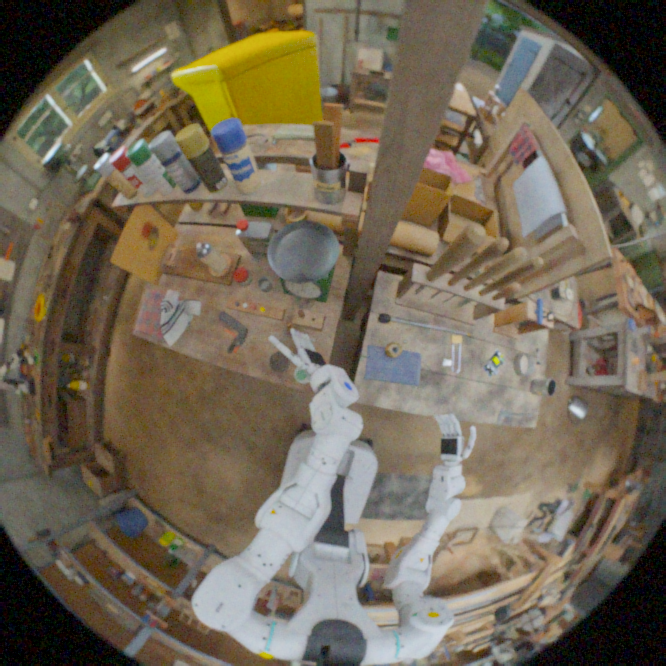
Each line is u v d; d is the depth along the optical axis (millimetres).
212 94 829
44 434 704
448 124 1233
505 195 890
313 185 448
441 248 886
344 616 226
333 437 488
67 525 432
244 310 799
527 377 775
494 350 794
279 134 976
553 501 1336
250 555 316
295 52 753
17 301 635
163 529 1251
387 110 215
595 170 1331
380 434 1560
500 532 1190
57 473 920
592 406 1515
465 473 1494
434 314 813
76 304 1430
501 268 442
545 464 1457
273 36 642
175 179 433
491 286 555
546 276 614
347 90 1880
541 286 642
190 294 834
